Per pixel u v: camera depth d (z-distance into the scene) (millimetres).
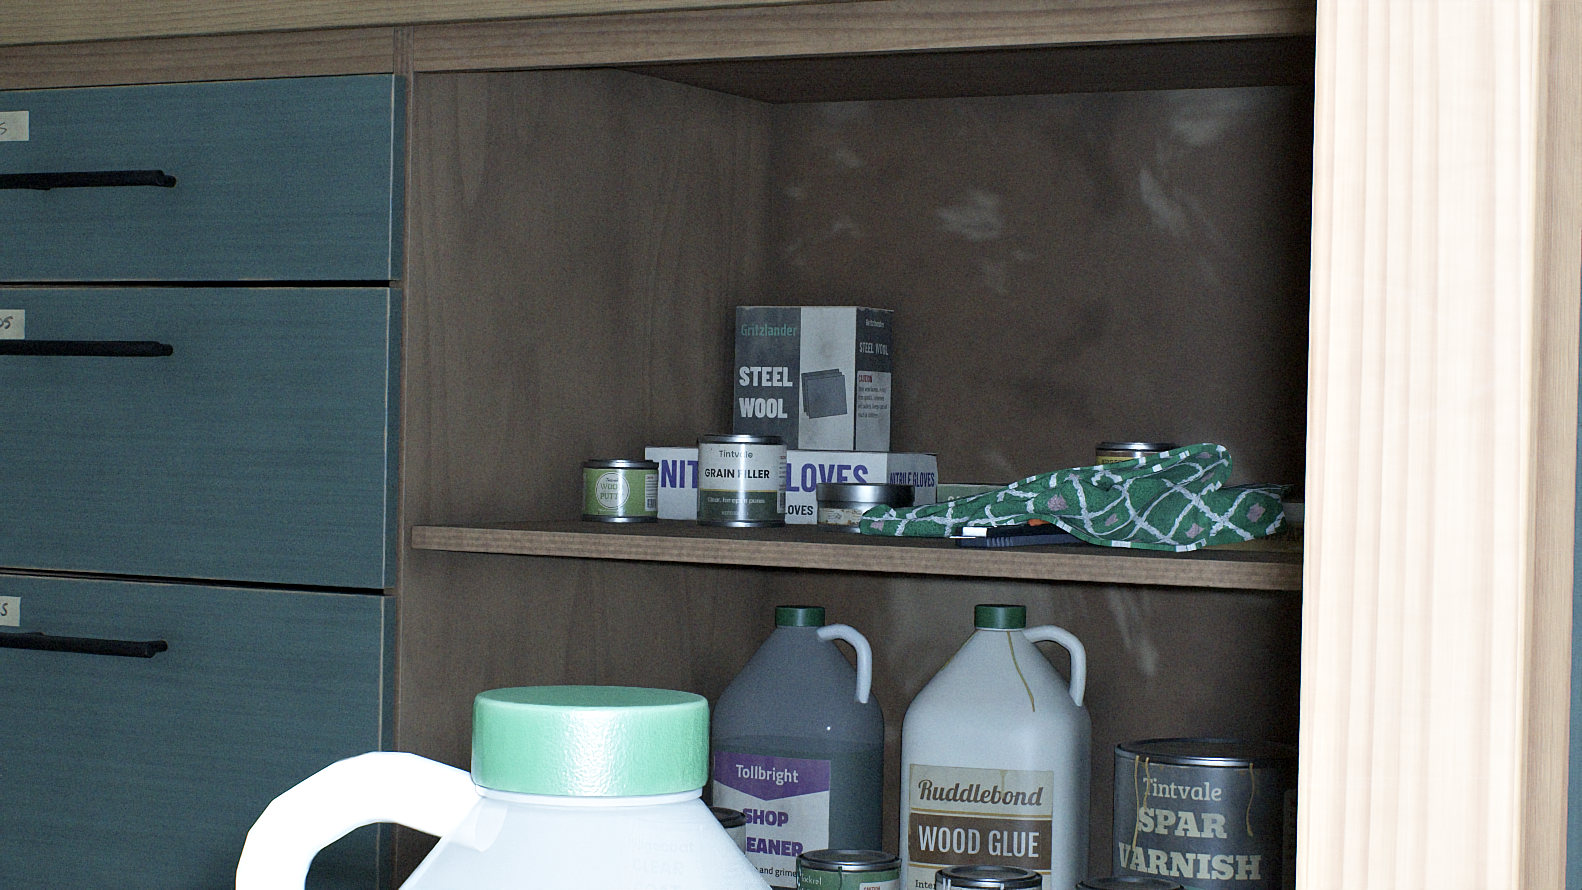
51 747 2384
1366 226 570
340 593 2250
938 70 2468
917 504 2499
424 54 2234
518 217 2375
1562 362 579
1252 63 2375
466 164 2307
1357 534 571
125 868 2348
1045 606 2628
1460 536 561
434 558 2282
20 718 2399
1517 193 556
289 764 2272
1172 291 2571
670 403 2598
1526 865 564
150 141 2335
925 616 2683
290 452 2271
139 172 2285
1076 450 2613
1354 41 571
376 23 2198
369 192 2235
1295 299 2519
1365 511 570
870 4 2057
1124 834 2422
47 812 2386
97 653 2308
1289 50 2289
